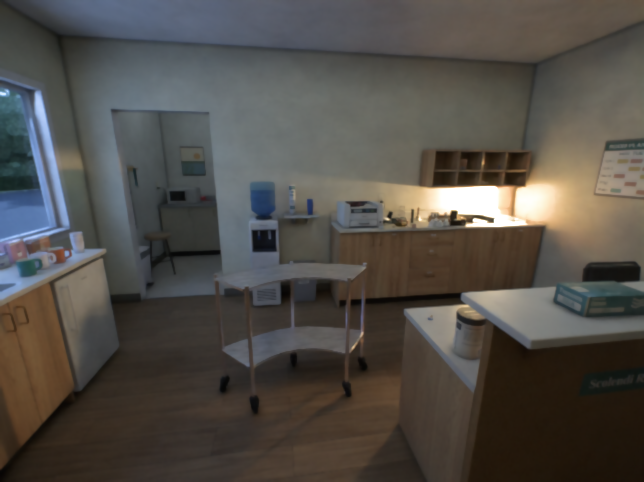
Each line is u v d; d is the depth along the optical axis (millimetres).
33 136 2520
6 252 1940
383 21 2447
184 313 3162
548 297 1071
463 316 1213
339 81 3174
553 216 3292
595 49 2807
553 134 3258
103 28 2585
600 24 2488
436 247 3269
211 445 1667
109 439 1702
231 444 1674
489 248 3372
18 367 1545
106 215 3164
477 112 3479
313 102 3188
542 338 815
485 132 3554
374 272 3237
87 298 2109
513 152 3518
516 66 3413
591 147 2872
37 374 1664
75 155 2899
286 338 2137
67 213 2751
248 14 2340
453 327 1479
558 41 2826
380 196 3553
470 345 1219
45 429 1766
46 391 1723
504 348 1005
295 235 3524
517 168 3588
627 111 2570
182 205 4900
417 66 3253
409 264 3276
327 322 2988
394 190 3567
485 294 1095
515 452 1142
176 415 1868
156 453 1620
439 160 3548
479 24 2493
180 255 5193
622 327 871
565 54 3095
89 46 2778
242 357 1923
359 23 2482
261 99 3106
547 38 2761
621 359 1101
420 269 3308
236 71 3008
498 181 3506
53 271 1816
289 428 1777
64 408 1919
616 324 888
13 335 1523
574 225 3063
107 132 2974
